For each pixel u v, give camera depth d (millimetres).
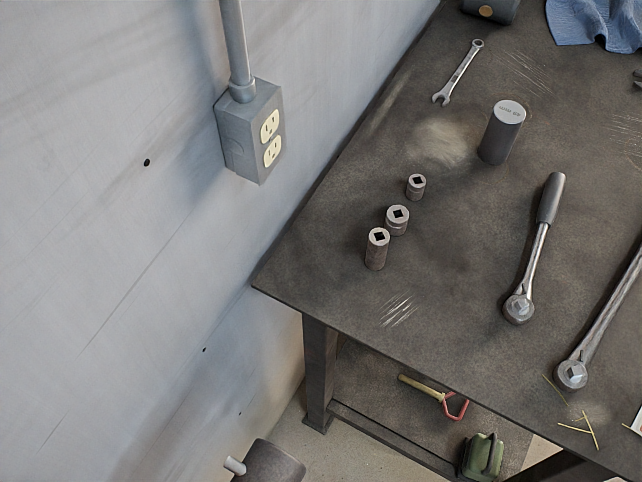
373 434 1402
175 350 736
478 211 891
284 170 808
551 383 752
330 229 873
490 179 923
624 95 1021
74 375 543
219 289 782
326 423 1601
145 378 690
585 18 1104
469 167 935
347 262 844
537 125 983
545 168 935
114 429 673
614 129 980
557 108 1003
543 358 771
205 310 769
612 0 1146
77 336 519
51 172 401
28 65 344
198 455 1037
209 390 932
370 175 925
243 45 504
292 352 1377
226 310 842
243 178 696
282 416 1616
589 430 722
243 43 502
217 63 533
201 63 509
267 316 1050
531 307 788
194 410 907
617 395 745
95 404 605
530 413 733
